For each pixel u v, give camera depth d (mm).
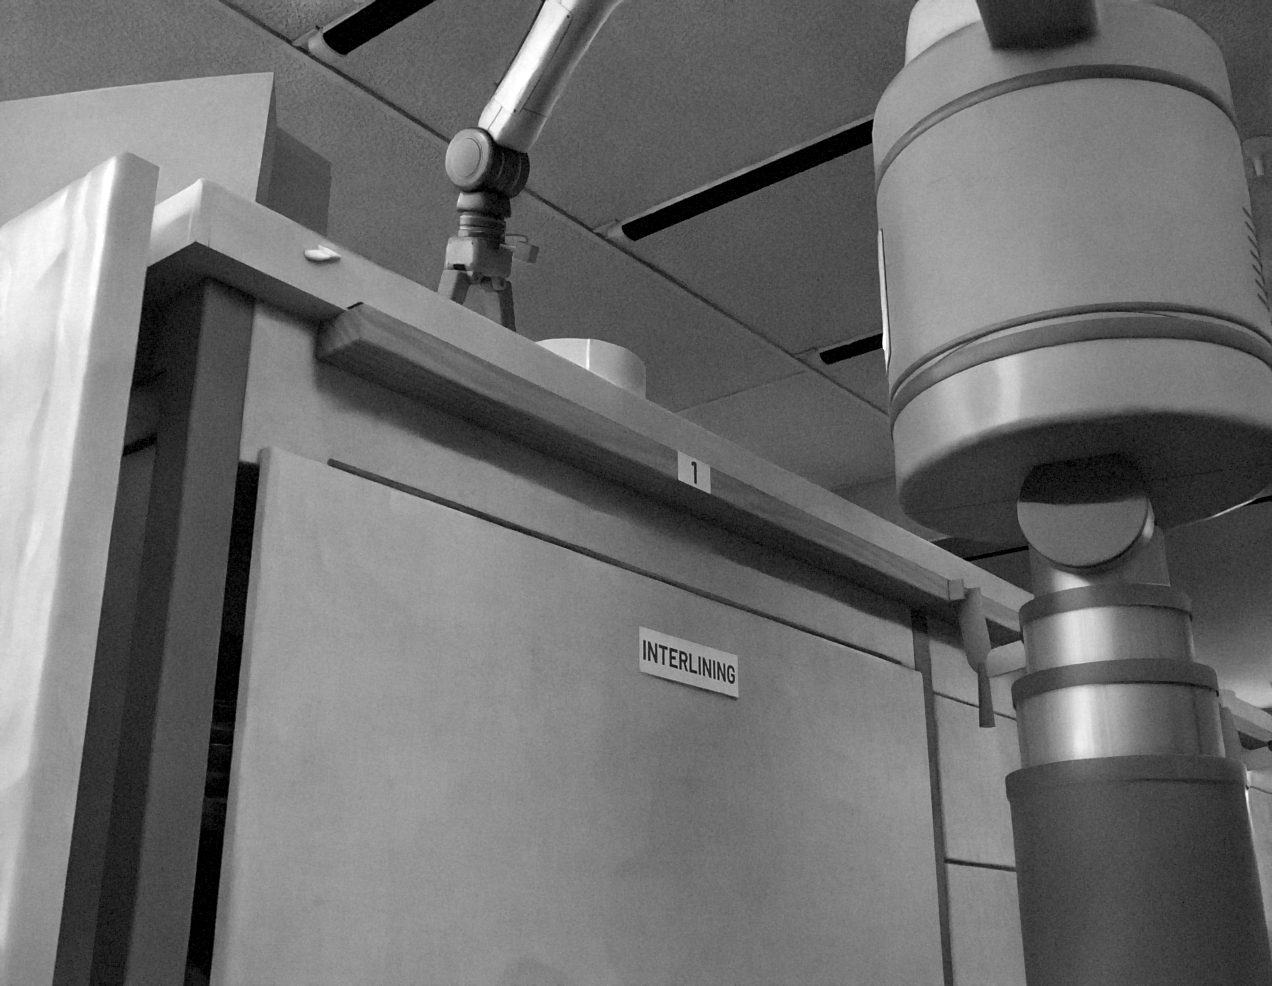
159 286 949
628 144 3485
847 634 1529
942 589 1624
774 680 1357
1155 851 880
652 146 3494
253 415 937
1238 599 7708
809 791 1364
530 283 4170
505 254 1846
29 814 728
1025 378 943
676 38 3096
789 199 3736
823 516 1481
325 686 915
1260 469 1011
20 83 3229
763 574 1415
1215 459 990
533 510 1148
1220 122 1030
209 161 1327
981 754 1736
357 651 943
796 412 5130
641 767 1162
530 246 1797
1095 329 933
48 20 3020
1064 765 920
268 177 1402
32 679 756
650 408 1264
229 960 816
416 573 1002
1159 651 947
